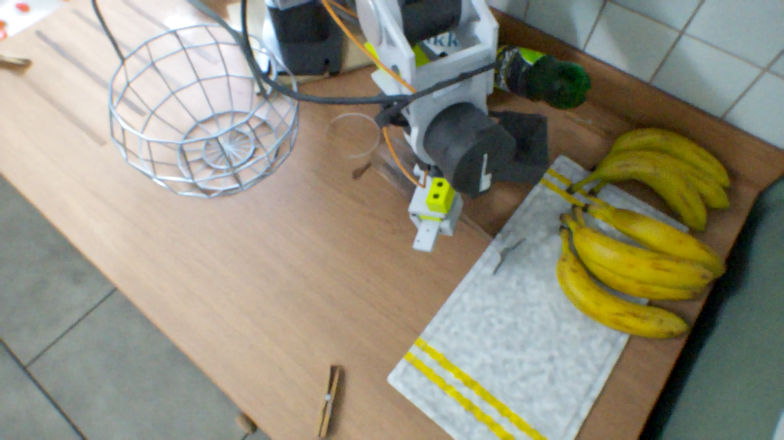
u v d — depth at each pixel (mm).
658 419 556
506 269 577
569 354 528
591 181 619
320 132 684
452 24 365
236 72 741
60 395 1359
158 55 758
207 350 530
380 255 589
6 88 720
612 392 512
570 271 543
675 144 636
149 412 1339
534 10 673
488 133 350
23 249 1583
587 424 497
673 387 575
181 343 534
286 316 550
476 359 524
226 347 532
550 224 609
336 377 507
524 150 456
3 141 671
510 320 546
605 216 583
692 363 569
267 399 506
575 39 664
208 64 749
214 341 535
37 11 1206
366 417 498
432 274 578
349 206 624
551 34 683
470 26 369
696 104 618
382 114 367
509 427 491
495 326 543
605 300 521
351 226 609
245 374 518
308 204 625
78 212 615
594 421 498
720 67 566
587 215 616
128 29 787
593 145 677
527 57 626
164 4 819
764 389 404
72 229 603
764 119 576
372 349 533
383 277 575
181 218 612
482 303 556
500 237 599
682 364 594
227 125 689
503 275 574
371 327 545
